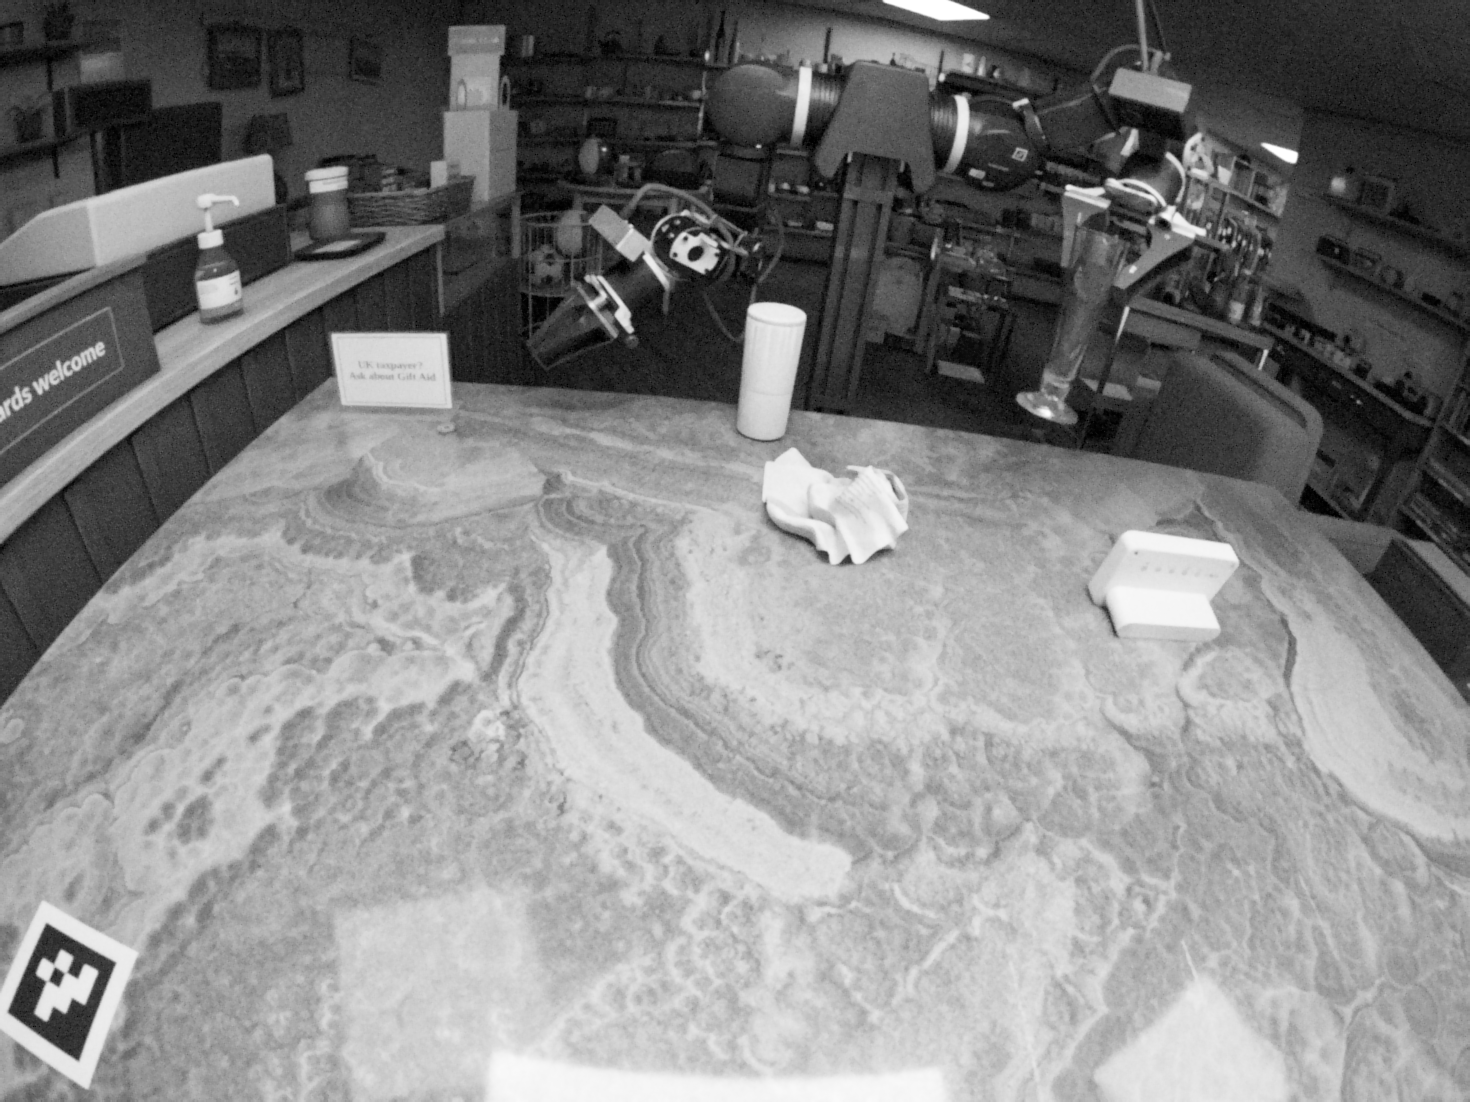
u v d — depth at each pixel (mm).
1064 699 436
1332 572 632
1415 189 1980
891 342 3739
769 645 461
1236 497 770
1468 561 1714
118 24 1331
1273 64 2223
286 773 319
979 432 2848
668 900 298
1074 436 2145
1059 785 372
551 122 4992
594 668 425
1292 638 513
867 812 352
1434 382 2075
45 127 1210
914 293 3697
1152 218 436
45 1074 127
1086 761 388
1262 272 3257
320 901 262
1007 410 3134
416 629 433
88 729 299
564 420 717
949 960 276
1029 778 376
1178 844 329
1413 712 421
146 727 316
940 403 3079
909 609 508
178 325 633
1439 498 2049
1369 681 461
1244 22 1885
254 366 675
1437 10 813
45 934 185
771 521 591
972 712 422
